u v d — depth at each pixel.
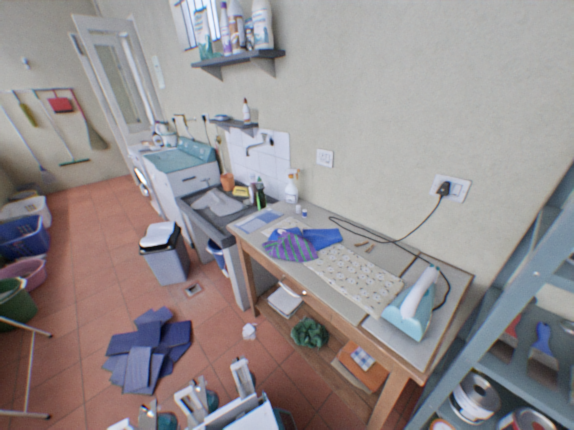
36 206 2.967
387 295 0.764
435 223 0.878
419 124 0.786
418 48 0.706
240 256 1.305
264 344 1.428
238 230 1.145
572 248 0.381
